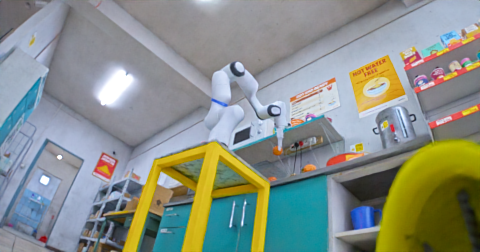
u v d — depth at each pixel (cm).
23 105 210.3
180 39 324.3
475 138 110.8
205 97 366.1
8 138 206.2
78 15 305.4
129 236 92.6
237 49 325.7
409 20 199.9
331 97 224.3
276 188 135.3
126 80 404.1
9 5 293.1
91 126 531.9
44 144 445.2
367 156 104.1
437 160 22.8
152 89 413.6
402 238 33.3
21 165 383.2
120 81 398.6
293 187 127.4
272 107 165.5
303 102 249.1
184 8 285.8
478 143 28.5
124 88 421.7
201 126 387.1
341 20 267.0
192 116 435.9
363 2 243.5
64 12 283.9
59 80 429.2
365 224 100.6
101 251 281.8
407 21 201.2
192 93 363.2
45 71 225.1
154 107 453.1
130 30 292.6
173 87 402.4
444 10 173.2
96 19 275.6
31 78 211.0
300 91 263.3
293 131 190.9
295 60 303.9
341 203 116.7
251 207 140.1
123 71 387.5
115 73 393.7
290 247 107.3
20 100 197.0
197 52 338.7
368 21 243.1
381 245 35.7
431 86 124.4
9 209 348.9
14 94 193.2
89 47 352.9
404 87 171.4
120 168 552.1
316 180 119.6
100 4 268.1
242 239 130.2
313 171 121.7
